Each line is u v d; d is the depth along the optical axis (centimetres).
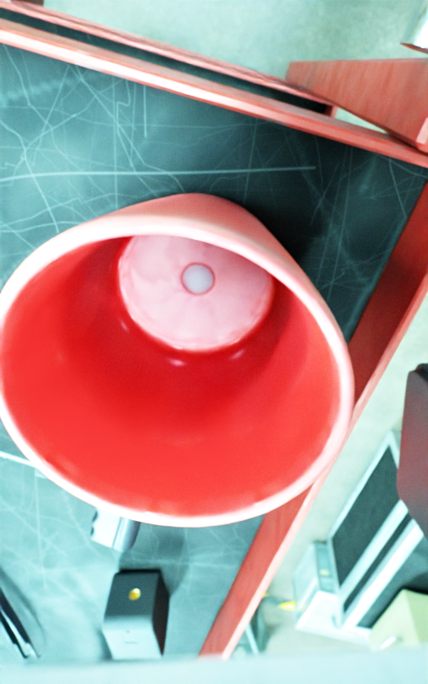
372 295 22.3
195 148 19.8
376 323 20.9
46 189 21.1
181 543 32.0
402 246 20.4
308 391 16.6
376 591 116.0
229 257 21.2
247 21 86.1
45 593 36.1
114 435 18.5
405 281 19.2
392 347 19.1
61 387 17.5
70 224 21.8
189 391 21.7
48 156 20.4
